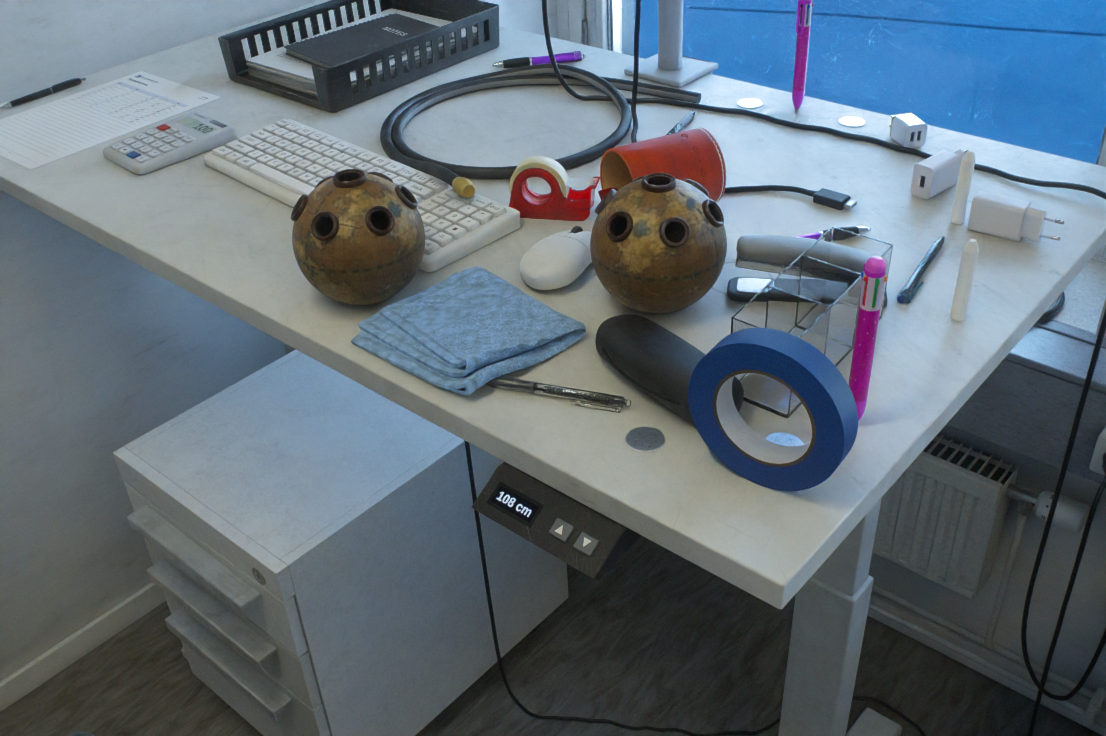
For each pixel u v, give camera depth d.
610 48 2.221
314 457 1.651
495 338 0.974
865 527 1.269
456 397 0.928
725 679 1.999
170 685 2.044
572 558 0.825
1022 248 1.095
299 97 1.516
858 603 1.340
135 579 2.159
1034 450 1.562
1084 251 1.085
